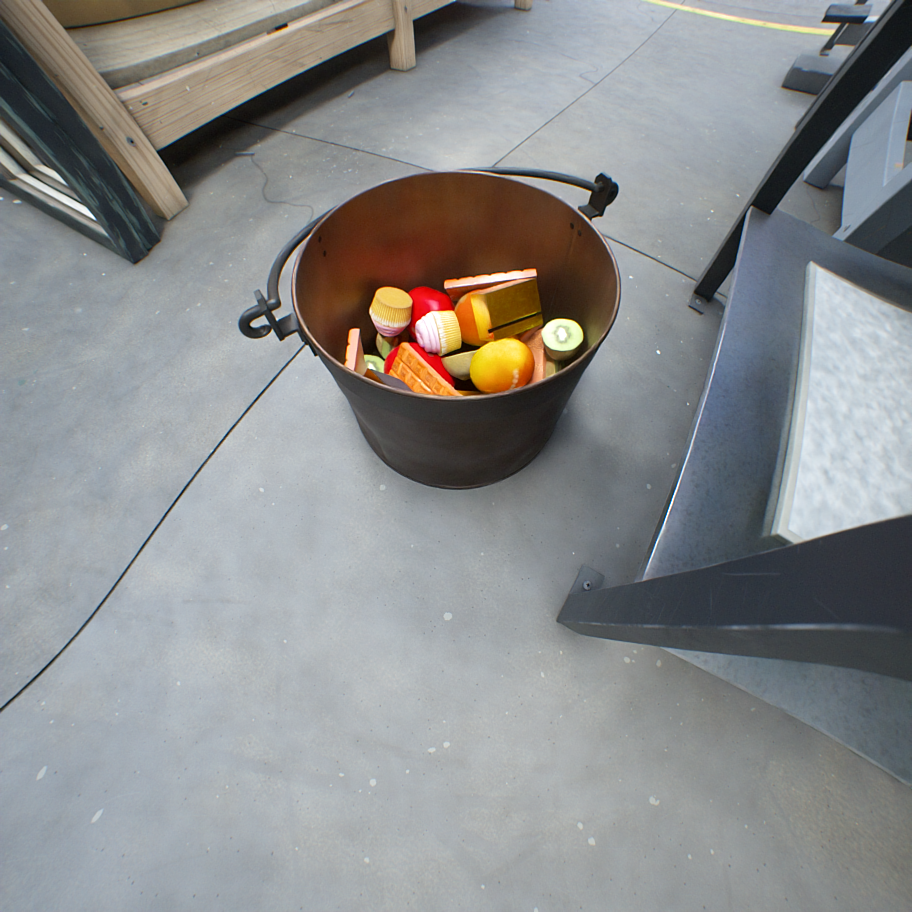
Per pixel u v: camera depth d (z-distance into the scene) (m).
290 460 0.552
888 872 0.377
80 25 0.670
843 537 0.115
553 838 0.376
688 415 0.609
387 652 0.459
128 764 0.382
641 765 0.411
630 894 0.355
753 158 1.010
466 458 0.441
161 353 0.621
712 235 0.813
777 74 1.313
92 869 0.351
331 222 0.401
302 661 0.448
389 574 0.497
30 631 0.433
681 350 0.662
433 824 0.380
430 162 0.868
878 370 0.386
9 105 0.503
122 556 0.480
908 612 0.084
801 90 1.248
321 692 0.435
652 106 1.107
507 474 0.540
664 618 0.220
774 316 0.423
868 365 0.388
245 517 0.516
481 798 0.394
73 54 0.556
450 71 1.139
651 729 0.429
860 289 0.445
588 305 0.458
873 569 0.098
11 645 0.426
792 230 0.507
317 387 0.601
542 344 0.506
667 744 0.421
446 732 0.425
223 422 0.571
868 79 0.376
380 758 0.408
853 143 0.828
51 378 0.594
